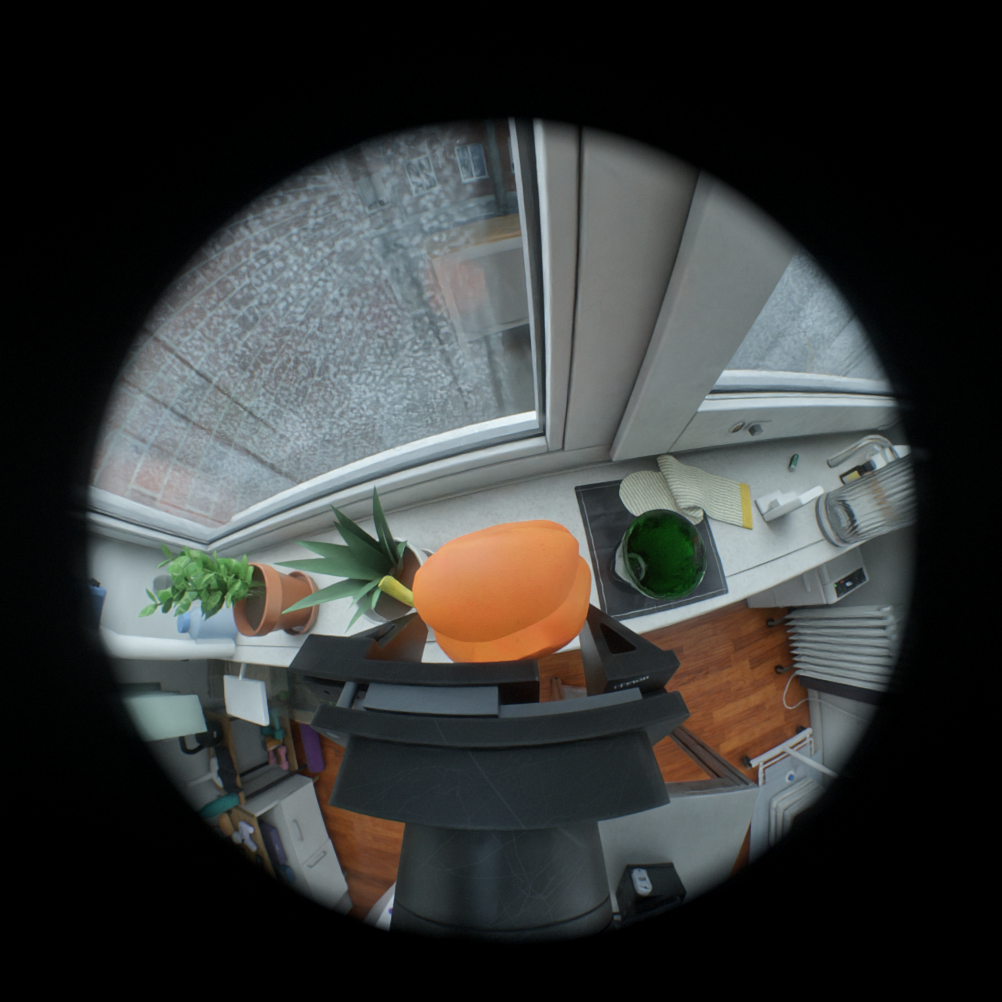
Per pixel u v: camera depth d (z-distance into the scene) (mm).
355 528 229
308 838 650
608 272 104
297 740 1058
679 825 230
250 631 257
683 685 900
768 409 206
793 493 242
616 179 55
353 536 223
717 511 286
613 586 287
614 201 65
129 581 214
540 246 100
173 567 155
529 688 62
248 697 367
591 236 84
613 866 222
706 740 786
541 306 140
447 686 62
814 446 283
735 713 793
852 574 475
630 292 116
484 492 353
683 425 237
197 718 260
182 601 153
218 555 384
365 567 249
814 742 590
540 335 165
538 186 66
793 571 241
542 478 346
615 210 69
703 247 70
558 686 900
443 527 347
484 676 62
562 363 178
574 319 142
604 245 89
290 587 299
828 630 565
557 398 217
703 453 318
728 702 821
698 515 277
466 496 356
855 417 204
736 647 894
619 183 56
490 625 90
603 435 276
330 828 843
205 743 532
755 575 254
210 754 600
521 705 60
